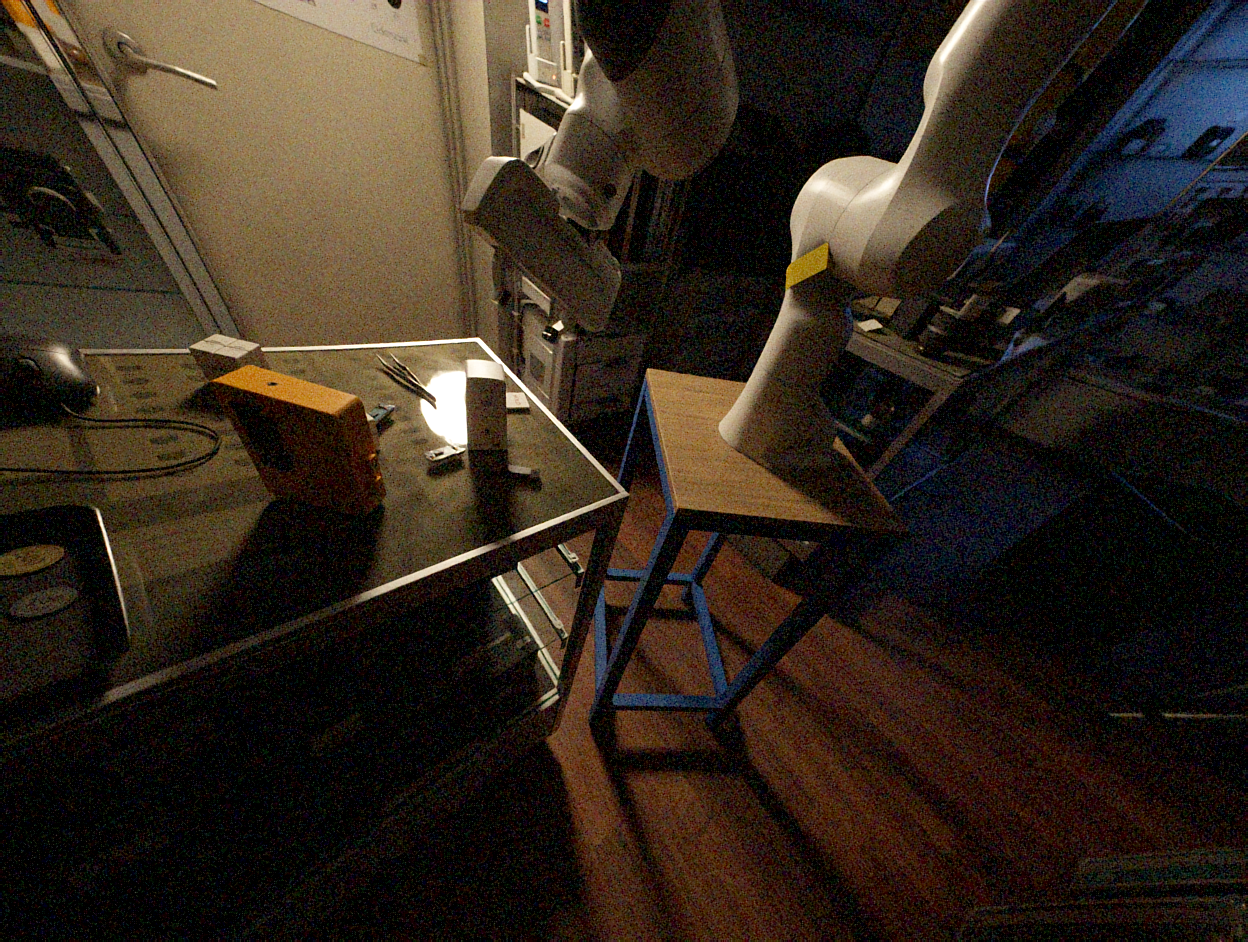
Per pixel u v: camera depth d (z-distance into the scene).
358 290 1.740
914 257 0.523
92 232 0.992
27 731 0.319
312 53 1.390
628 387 2.037
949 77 0.513
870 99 2.373
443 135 1.626
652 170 0.508
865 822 1.235
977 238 0.528
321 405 0.383
